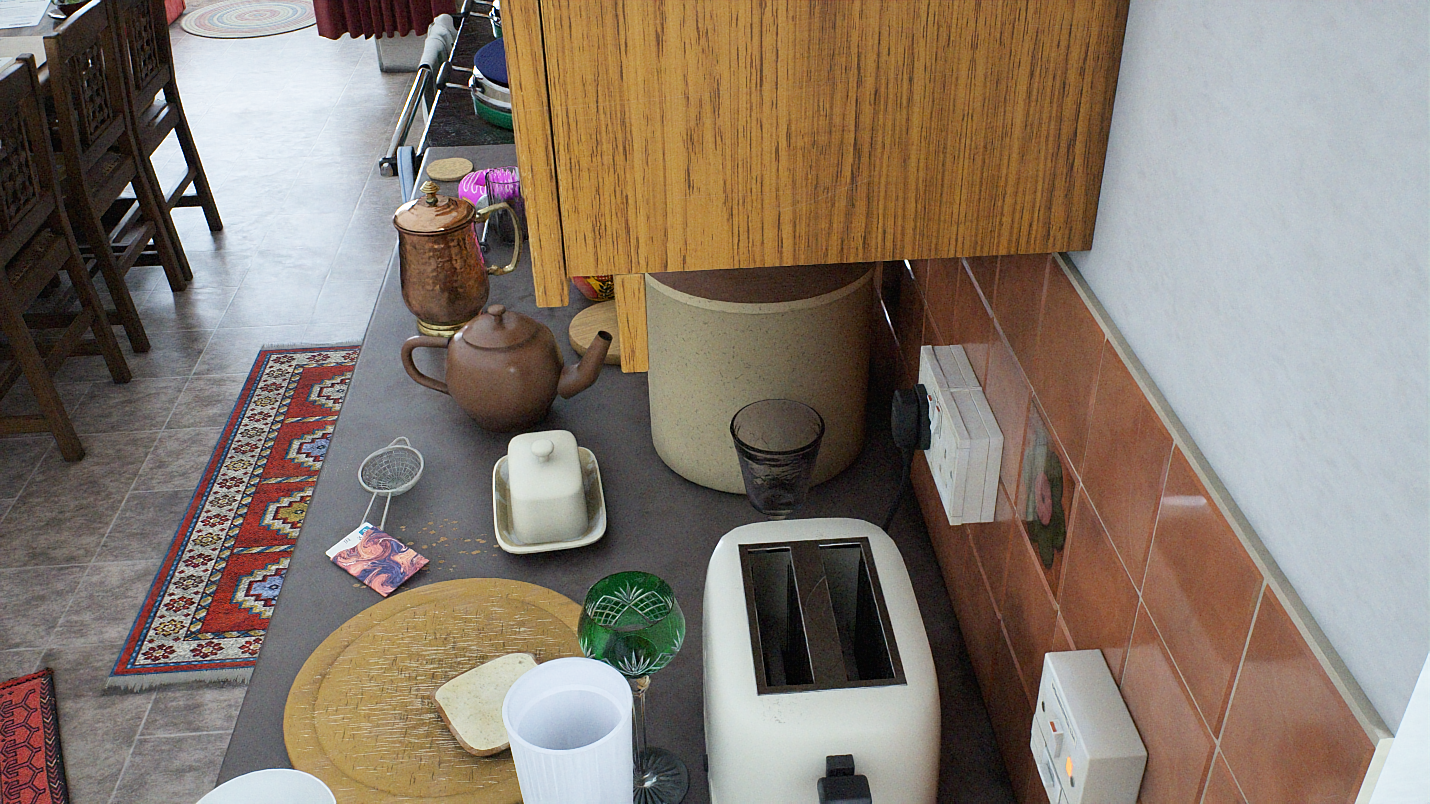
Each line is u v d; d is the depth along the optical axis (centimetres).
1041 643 91.8
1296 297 54.2
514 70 70.3
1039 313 87.9
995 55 71.7
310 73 540.9
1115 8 70.7
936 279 119.2
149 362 340.0
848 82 71.9
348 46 571.9
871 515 132.0
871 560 96.7
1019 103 73.4
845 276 124.7
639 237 76.2
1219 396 62.1
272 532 276.7
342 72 541.2
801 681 95.0
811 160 74.3
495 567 126.1
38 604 259.2
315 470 295.9
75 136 311.3
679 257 77.2
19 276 288.3
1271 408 56.9
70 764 223.5
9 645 249.2
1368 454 49.3
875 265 128.9
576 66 70.2
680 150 73.4
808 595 93.5
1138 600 72.8
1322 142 51.4
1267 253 56.5
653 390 136.8
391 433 146.5
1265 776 57.8
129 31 348.3
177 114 385.9
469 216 158.7
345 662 112.6
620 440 144.4
